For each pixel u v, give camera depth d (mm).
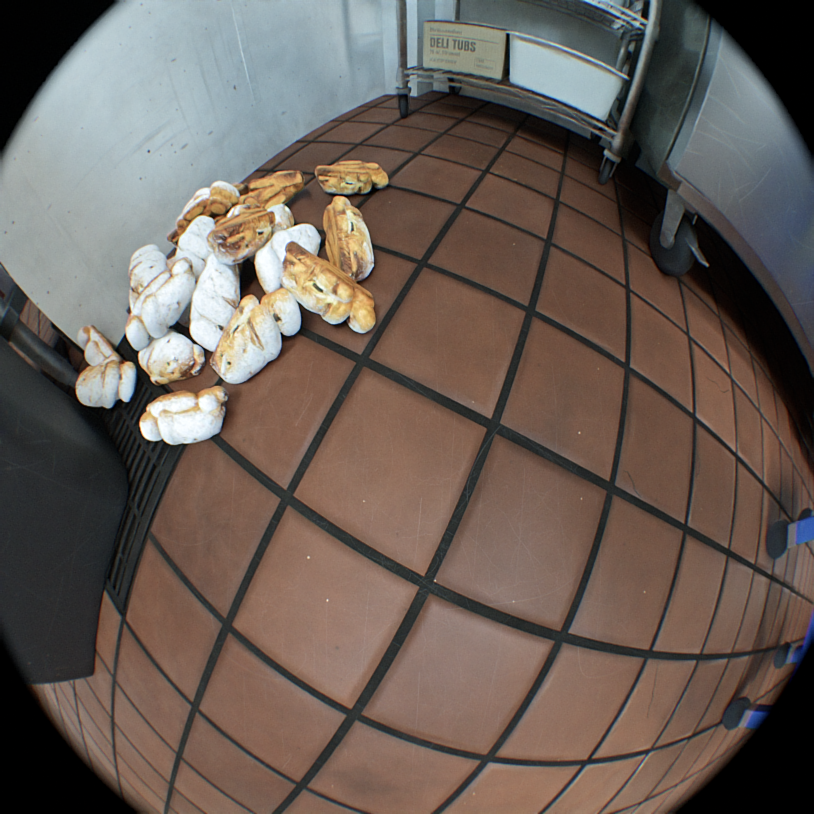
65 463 142
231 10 151
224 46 218
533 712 166
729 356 312
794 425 240
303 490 257
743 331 341
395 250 369
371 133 546
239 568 227
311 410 286
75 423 190
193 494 252
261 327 255
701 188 178
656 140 233
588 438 270
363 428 279
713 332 331
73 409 204
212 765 110
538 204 422
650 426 271
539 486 255
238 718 157
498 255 365
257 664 190
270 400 291
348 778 136
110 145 166
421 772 142
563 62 285
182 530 236
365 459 268
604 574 217
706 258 427
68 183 125
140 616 188
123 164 216
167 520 239
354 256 308
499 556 233
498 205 413
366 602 220
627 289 353
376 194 425
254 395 293
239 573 225
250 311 253
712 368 302
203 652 186
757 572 157
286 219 353
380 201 416
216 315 279
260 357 275
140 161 246
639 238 411
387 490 257
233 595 216
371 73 606
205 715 150
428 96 705
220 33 184
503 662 194
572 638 196
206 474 261
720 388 288
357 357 309
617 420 276
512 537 239
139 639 175
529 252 370
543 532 238
